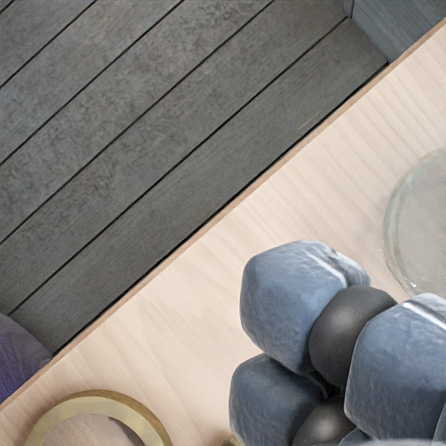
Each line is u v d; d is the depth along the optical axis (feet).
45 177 4.568
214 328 1.480
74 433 1.504
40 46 4.570
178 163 4.514
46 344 4.569
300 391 0.453
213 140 4.483
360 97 1.457
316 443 0.438
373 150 1.454
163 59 4.507
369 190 1.455
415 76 1.447
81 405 1.445
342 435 0.435
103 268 4.539
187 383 1.485
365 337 0.391
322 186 1.463
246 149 4.467
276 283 0.429
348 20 4.416
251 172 4.465
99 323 1.502
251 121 4.465
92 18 4.543
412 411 0.376
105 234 4.538
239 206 1.476
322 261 0.439
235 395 0.473
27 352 4.319
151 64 4.513
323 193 1.462
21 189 4.581
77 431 1.503
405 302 0.406
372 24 4.053
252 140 4.464
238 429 0.477
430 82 1.445
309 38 4.436
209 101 4.485
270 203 1.471
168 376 1.488
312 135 1.470
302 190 1.466
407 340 0.380
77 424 1.503
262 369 0.467
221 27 4.478
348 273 0.433
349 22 4.416
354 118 1.457
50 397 1.508
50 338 4.567
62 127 4.559
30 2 4.576
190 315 1.484
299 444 0.445
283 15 4.448
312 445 0.439
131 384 1.494
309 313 0.419
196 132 4.492
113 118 4.533
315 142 1.463
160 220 4.510
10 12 4.586
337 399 0.451
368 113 1.455
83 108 4.548
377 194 1.454
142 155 4.518
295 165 1.467
